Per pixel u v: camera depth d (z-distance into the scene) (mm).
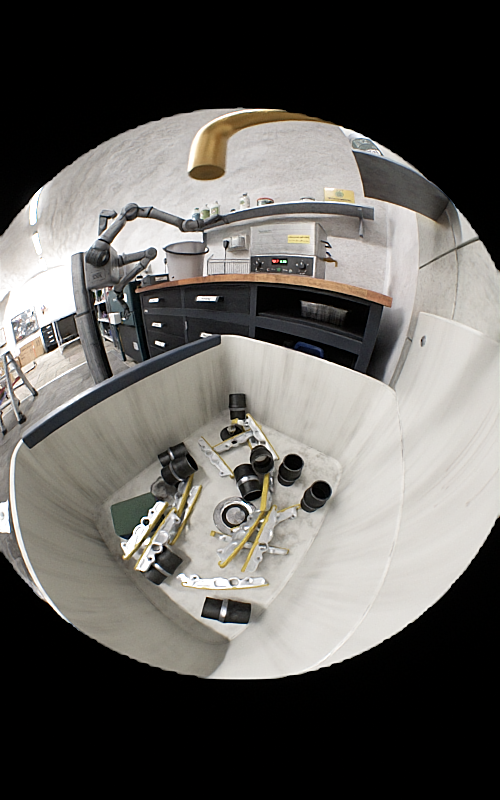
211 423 457
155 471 328
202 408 425
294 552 202
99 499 236
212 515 263
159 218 528
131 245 1748
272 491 281
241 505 281
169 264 820
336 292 420
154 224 1289
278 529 240
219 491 304
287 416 394
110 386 224
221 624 94
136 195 829
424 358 128
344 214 517
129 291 1086
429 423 92
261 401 425
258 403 433
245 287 598
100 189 510
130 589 107
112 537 190
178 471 283
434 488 53
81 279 577
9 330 1621
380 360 617
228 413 490
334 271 810
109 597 60
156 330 1144
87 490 213
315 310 576
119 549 176
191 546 211
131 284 1057
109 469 252
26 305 1908
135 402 273
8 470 405
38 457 130
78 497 192
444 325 81
